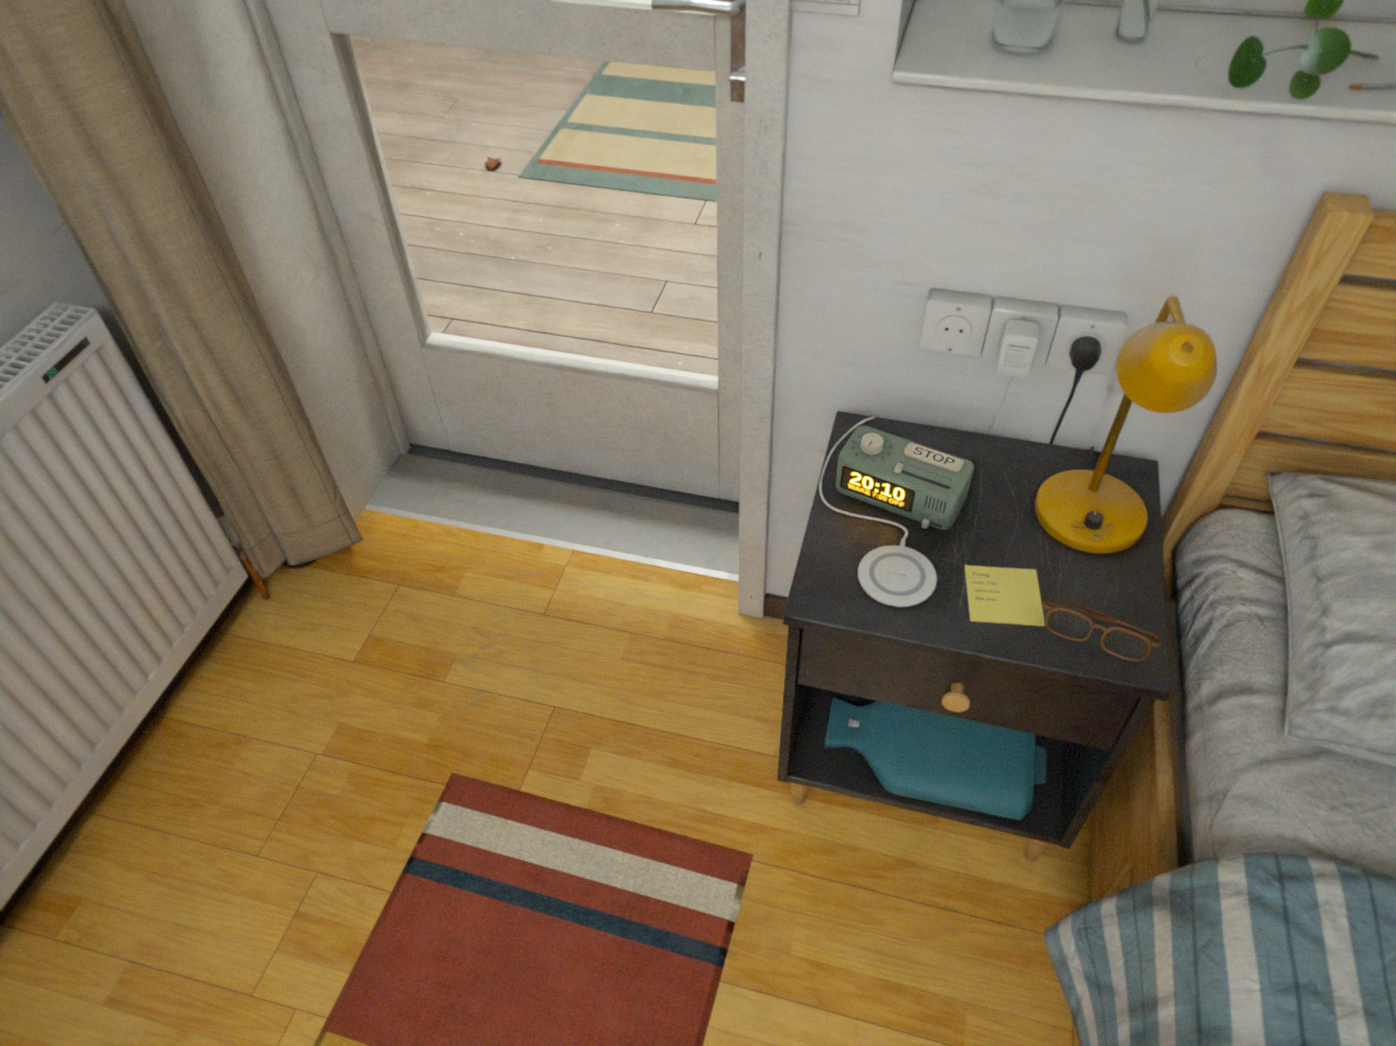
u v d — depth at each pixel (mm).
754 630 1933
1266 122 1095
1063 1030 1450
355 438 2089
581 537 2099
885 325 1408
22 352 1376
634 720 1805
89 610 1526
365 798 1716
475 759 1760
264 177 1678
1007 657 1210
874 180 1257
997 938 1537
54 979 1532
